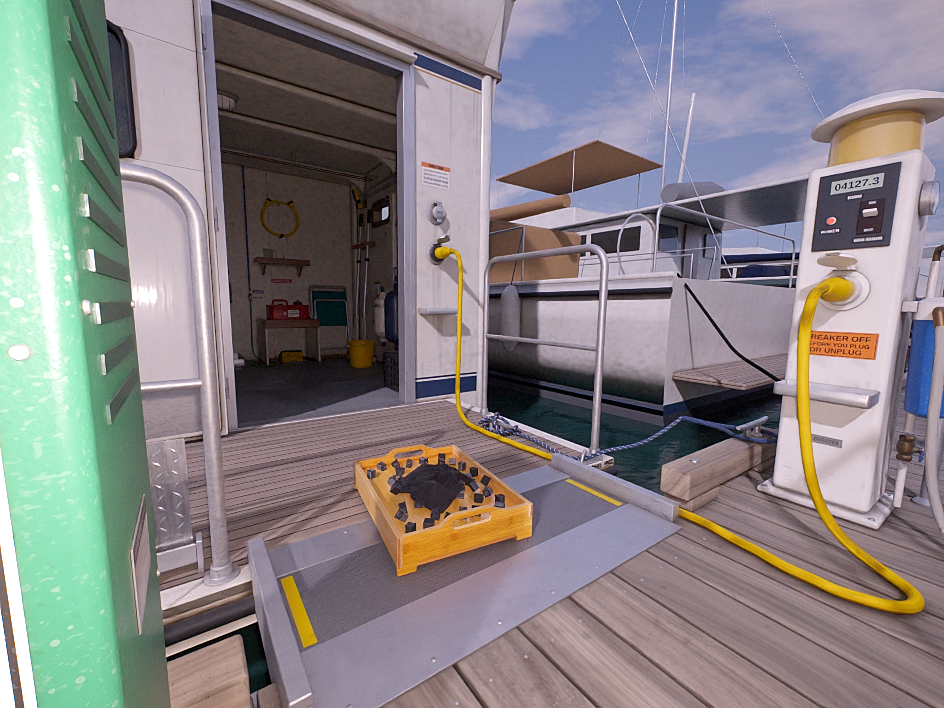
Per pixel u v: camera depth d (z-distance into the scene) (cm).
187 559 90.6
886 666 71.0
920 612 83.8
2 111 17.0
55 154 18.4
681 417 176.1
